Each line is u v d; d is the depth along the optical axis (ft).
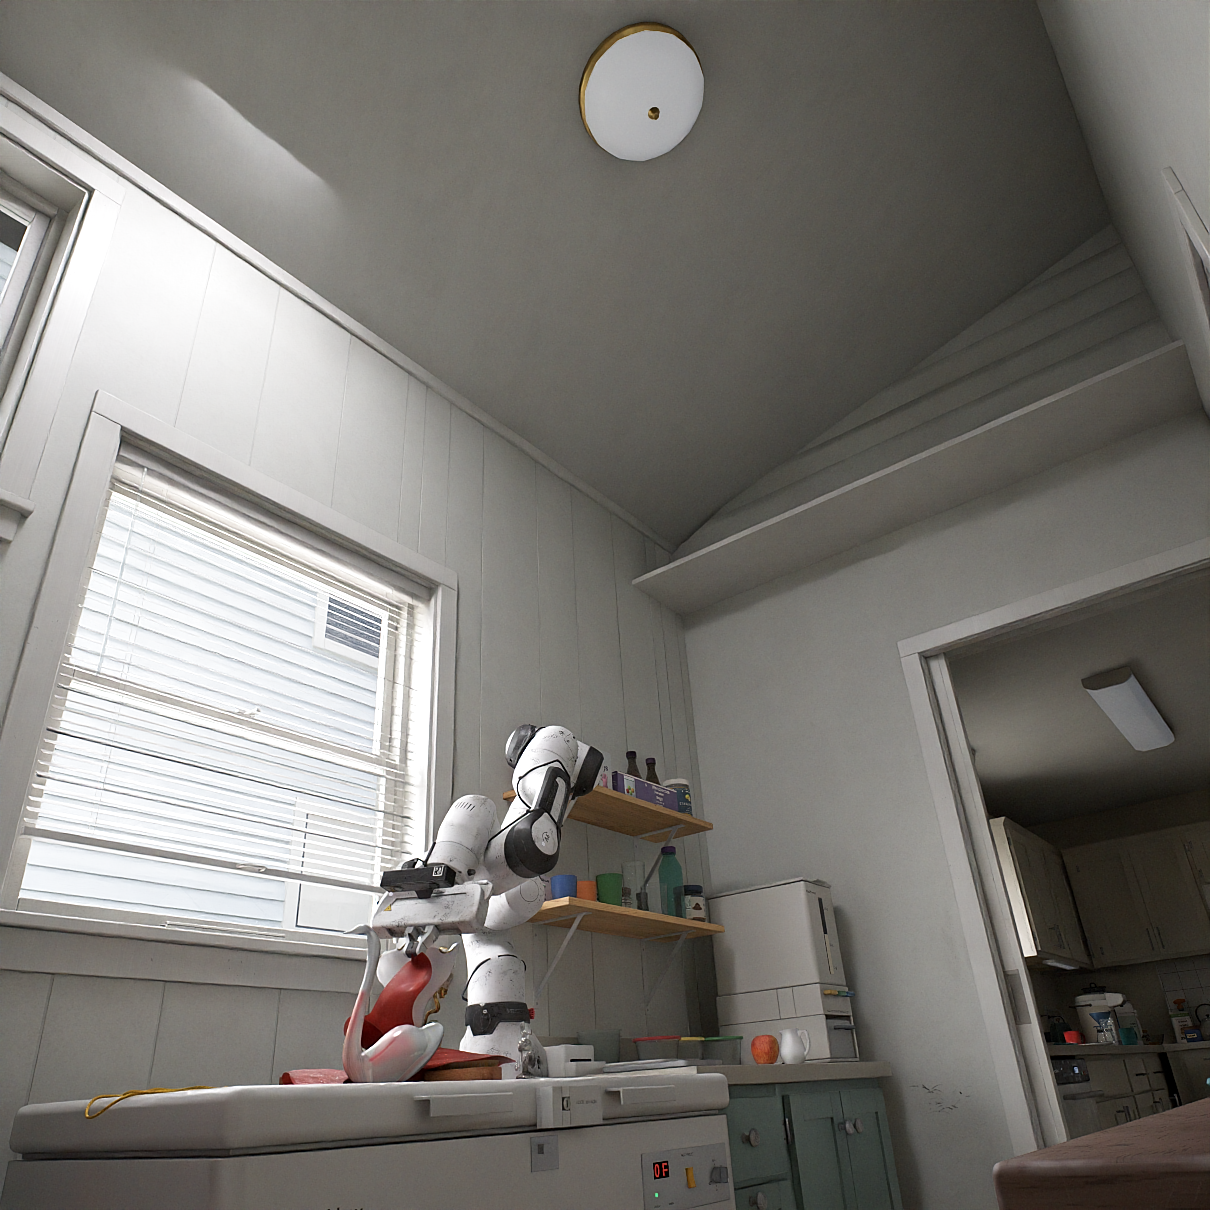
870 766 9.602
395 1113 3.715
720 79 7.684
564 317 9.150
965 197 9.209
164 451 6.456
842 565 10.699
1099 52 5.556
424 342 8.970
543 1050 5.783
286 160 7.325
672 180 8.292
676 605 11.696
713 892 10.232
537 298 8.903
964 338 10.595
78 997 4.826
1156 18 3.657
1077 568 8.979
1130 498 8.894
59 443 5.825
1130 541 8.751
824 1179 6.958
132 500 6.269
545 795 5.404
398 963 5.006
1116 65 5.143
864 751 9.704
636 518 11.754
